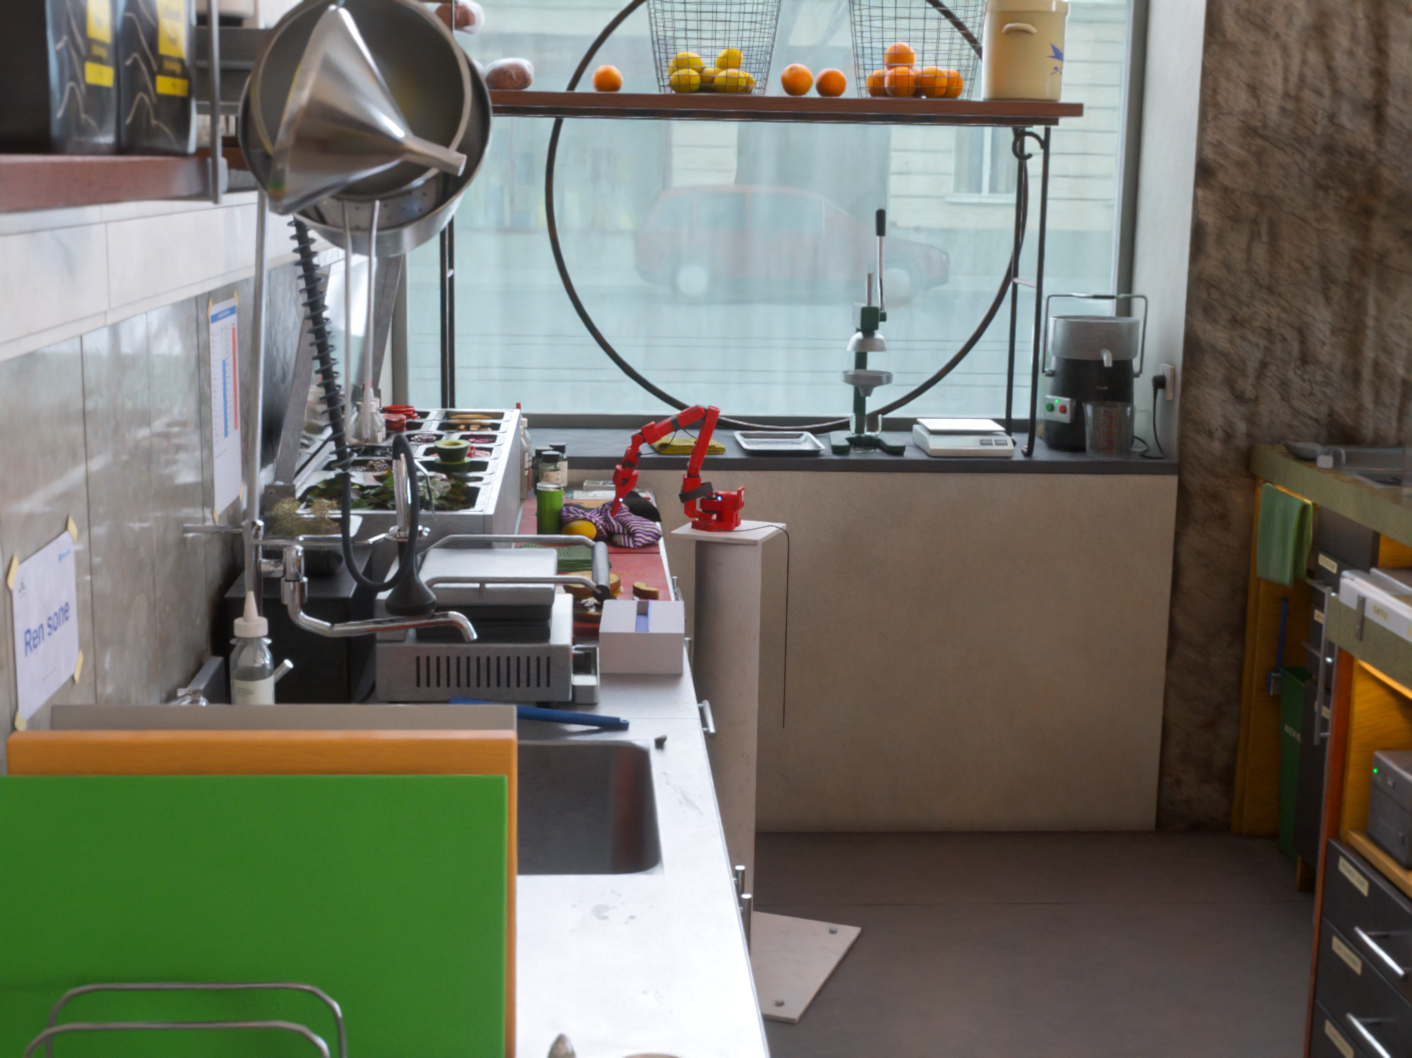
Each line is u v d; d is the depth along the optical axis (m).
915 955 4.064
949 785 4.805
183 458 2.489
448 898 1.465
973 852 4.682
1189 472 4.687
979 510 4.676
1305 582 4.714
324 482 3.236
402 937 1.460
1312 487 4.287
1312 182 4.578
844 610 4.702
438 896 1.465
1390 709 3.013
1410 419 4.676
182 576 2.488
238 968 1.450
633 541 3.800
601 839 2.601
